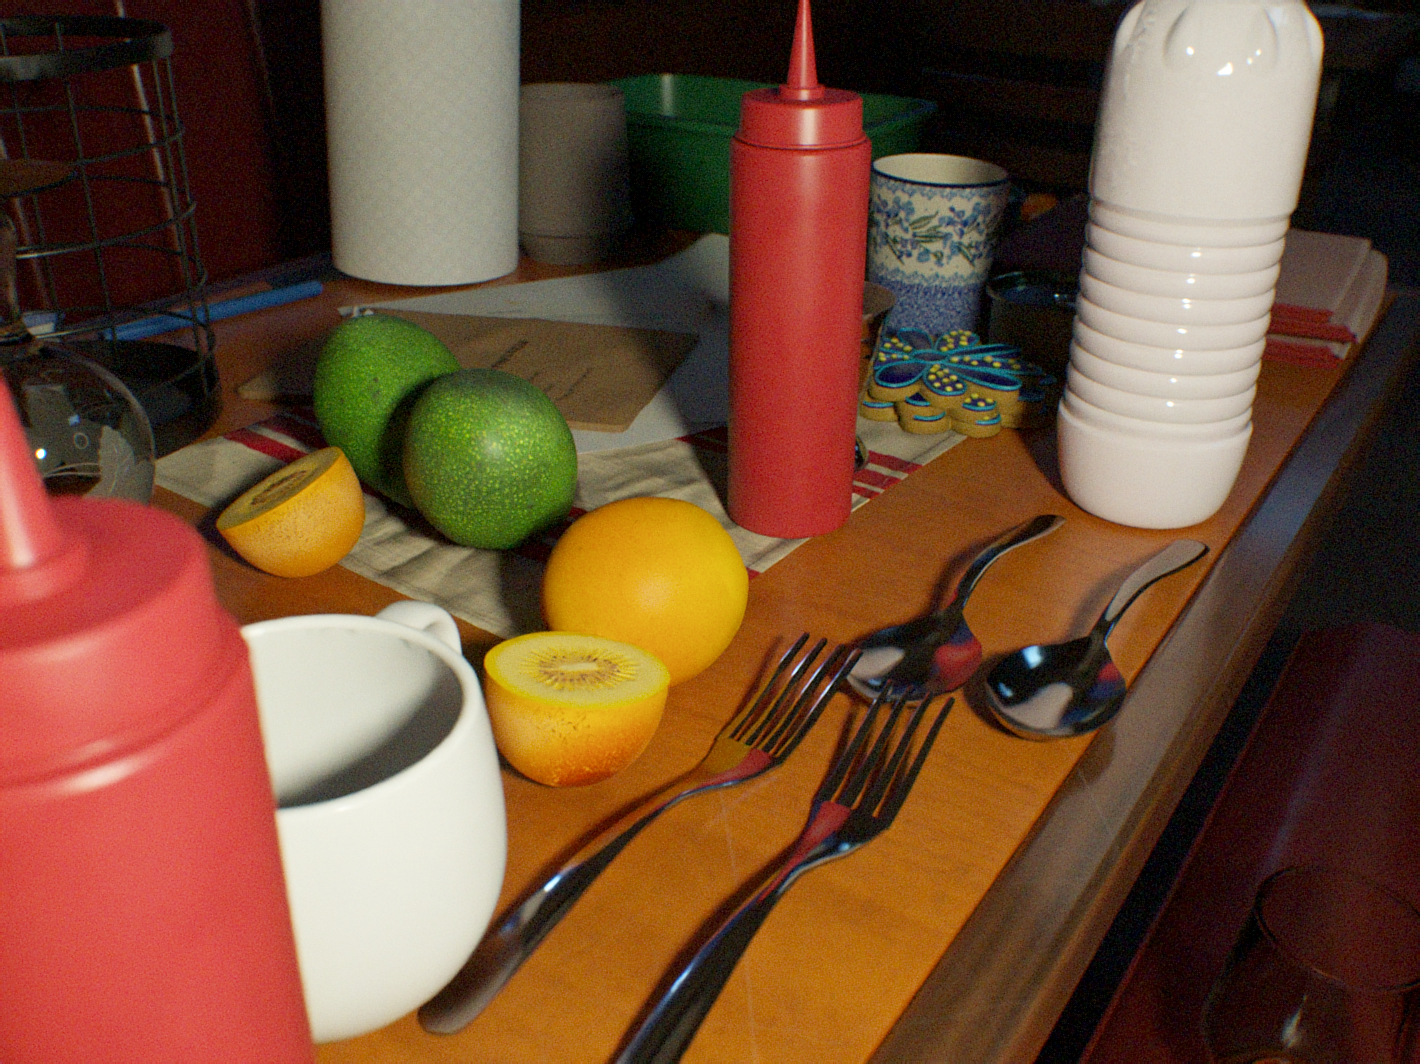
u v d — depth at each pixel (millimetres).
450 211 852
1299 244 872
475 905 305
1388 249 3935
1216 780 1650
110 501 188
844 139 491
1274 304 753
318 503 500
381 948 285
